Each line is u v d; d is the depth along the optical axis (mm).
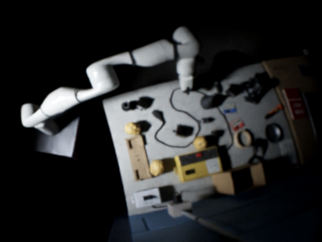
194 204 611
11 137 2123
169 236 378
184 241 317
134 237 452
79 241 1659
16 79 2216
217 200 547
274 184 406
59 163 1839
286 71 439
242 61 1038
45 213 1837
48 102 706
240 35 1124
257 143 512
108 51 1755
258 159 521
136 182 765
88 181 1699
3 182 2096
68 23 1650
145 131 771
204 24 1310
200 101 645
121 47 1699
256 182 455
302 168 394
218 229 266
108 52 1754
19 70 2219
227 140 604
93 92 575
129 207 764
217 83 621
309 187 224
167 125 731
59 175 1824
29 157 1989
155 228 479
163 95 748
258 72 529
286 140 452
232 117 597
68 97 641
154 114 743
